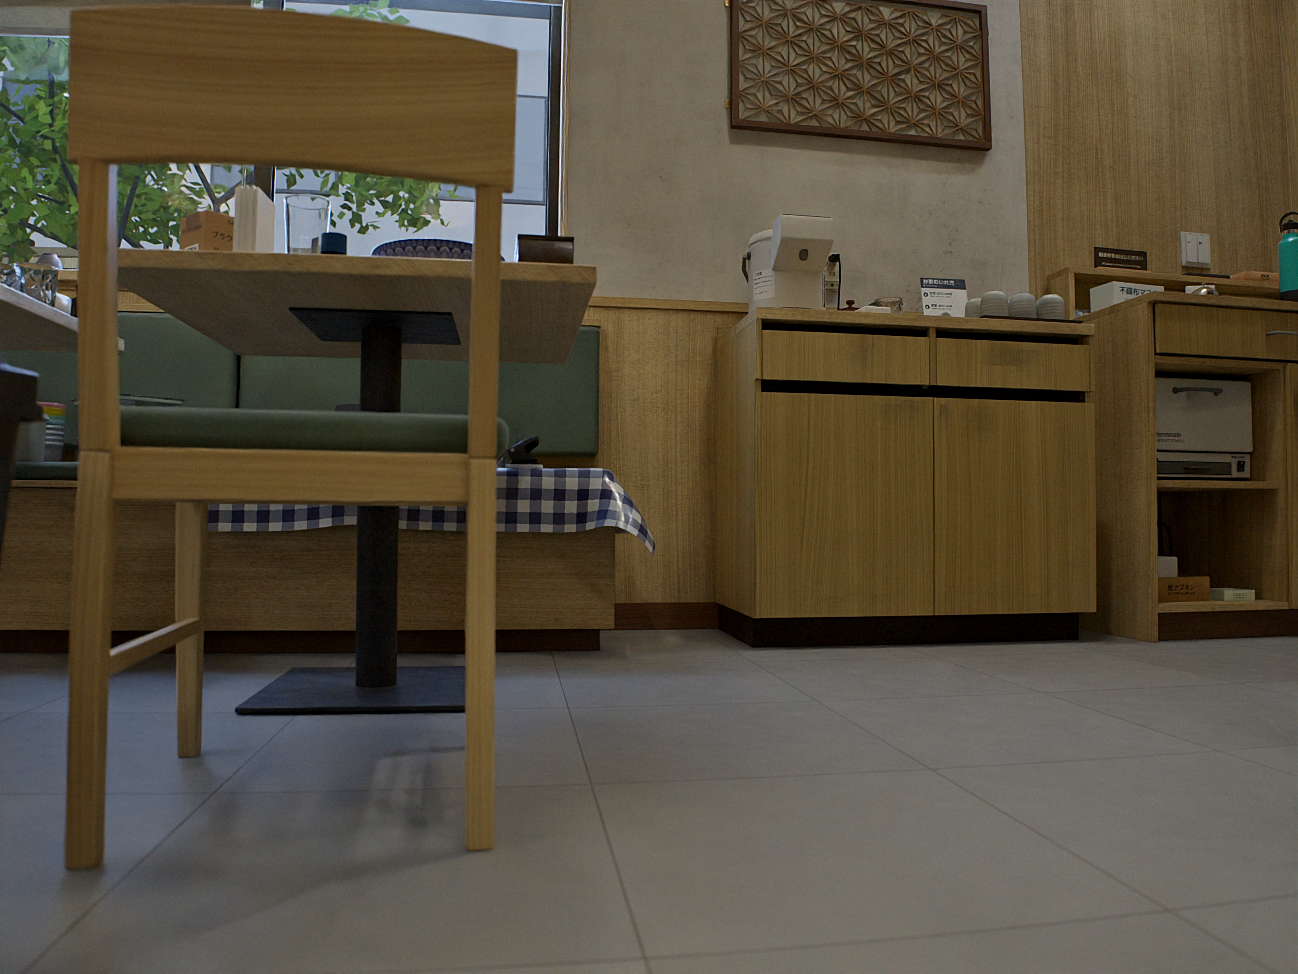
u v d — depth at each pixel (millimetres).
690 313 2686
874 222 2789
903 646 2309
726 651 2217
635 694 1672
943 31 2840
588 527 2096
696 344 2686
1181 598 2454
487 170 883
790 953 669
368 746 1269
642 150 2684
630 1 2695
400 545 2107
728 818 980
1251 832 909
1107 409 2558
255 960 643
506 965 647
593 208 2654
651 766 1187
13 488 1978
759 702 1605
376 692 1589
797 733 1373
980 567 2316
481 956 660
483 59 867
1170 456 2504
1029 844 893
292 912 726
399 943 678
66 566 1990
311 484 886
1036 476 2350
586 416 2542
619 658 2097
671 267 2684
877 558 2273
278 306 1531
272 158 819
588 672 1904
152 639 990
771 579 2229
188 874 796
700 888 791
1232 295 2950
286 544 2068
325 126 825
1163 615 2399
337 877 802
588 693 1678
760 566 2226
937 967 644
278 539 2065
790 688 1738
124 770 1115
